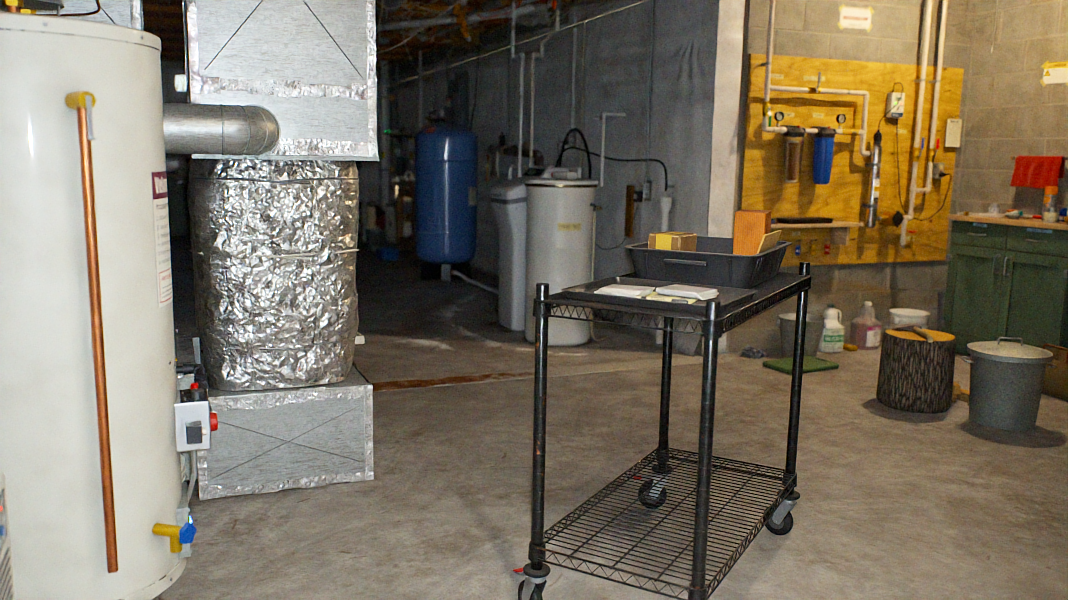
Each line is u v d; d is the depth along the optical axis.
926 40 5.581
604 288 2.230
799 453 3.672
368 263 9.589
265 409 3.108
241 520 2.912
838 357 5.460
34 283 1.732
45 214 1.724
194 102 2.828
